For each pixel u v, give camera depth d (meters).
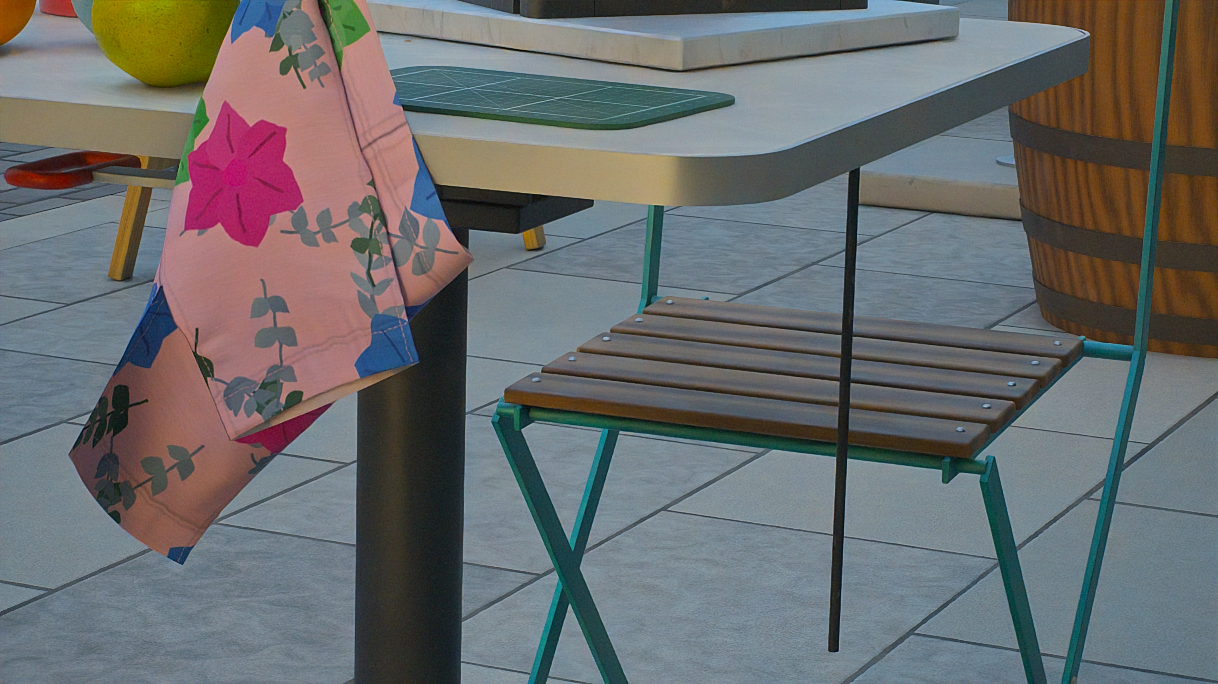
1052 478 3.777
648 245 2.451
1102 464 3.851
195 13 1.440
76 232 5.202
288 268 1.374
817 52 1.662
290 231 1.370
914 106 1.501
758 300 4.796
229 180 1.371
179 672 2.966
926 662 3.059
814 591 3.285
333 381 1.379
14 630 3.079
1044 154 4.547
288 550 3.382
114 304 4.635
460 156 1.347
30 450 3.774
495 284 4.864
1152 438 3.991
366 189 1.358
